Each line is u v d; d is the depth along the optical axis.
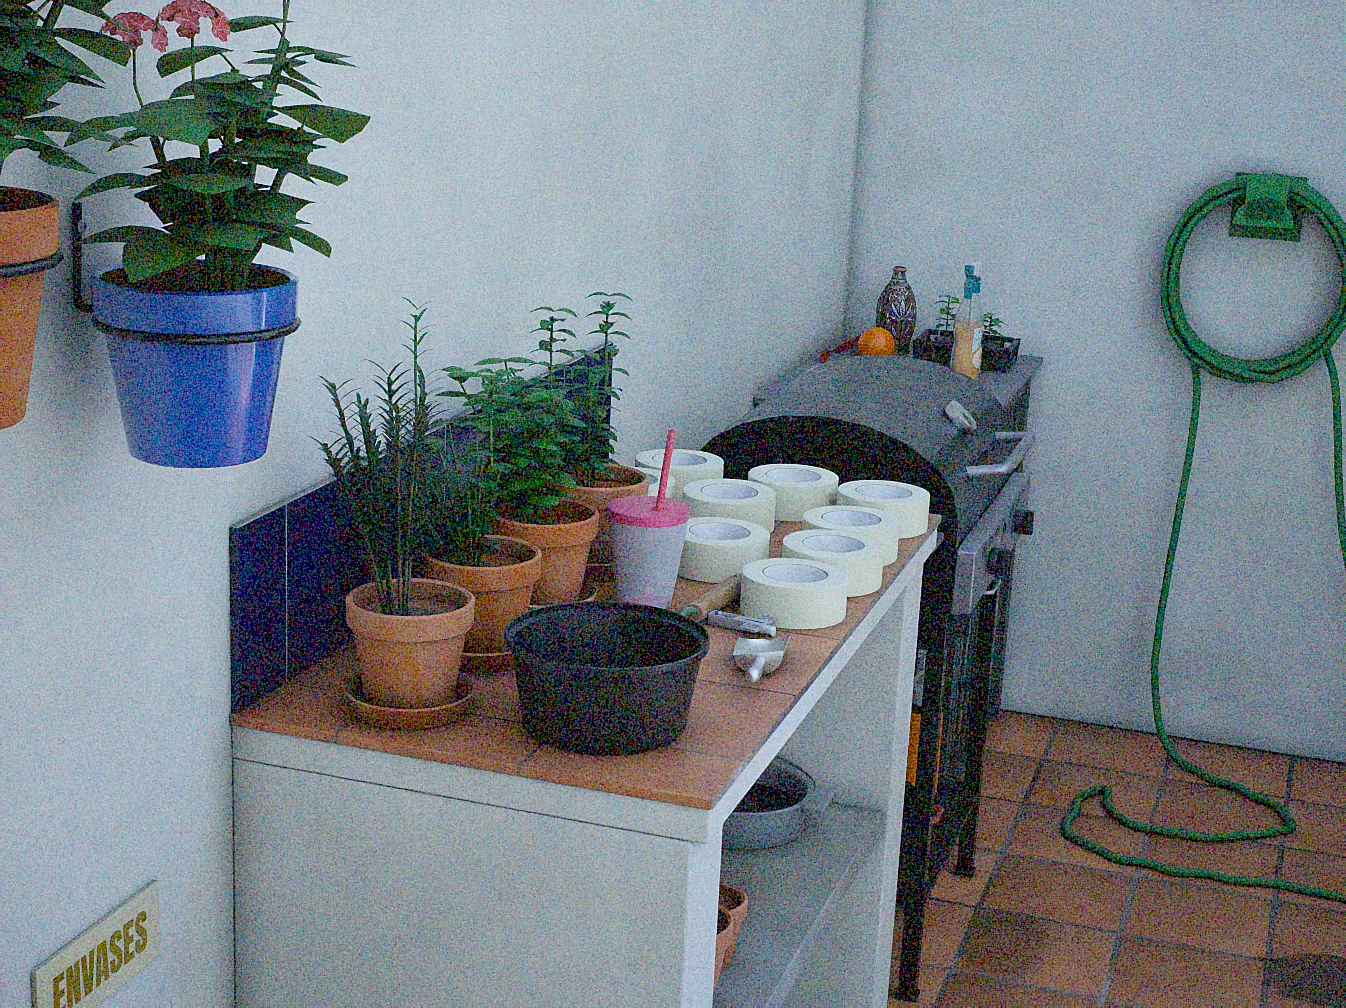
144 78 1.841
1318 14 4.119
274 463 2.160
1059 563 4.551
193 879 2.108
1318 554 4.371
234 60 1.982
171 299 1.663
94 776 1.908
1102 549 4.513
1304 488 4.348
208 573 2.059
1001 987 3.434
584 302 2.981
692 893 2.033
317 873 2.152
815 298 4.284
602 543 2.615
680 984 2.048
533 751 2.077
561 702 2.058
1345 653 4.403
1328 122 4.161
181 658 2.030
